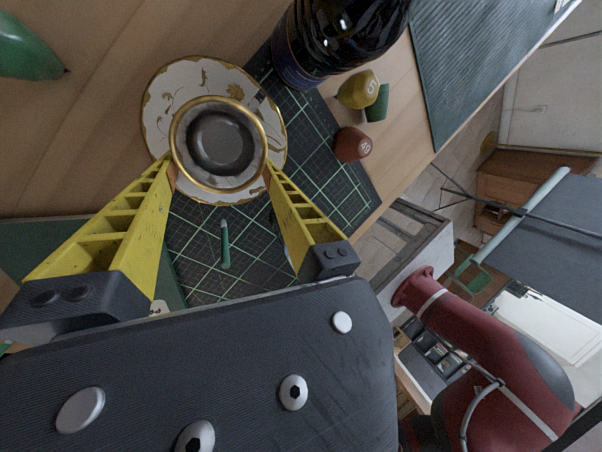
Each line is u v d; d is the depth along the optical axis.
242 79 0.147
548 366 0.280
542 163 1.623
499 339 0.349
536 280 1.019
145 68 0.132
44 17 0.100
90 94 0.126
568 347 2.342
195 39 0.135
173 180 0.098
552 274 0.984
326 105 0.204
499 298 3.128
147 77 0.135
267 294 0.058
